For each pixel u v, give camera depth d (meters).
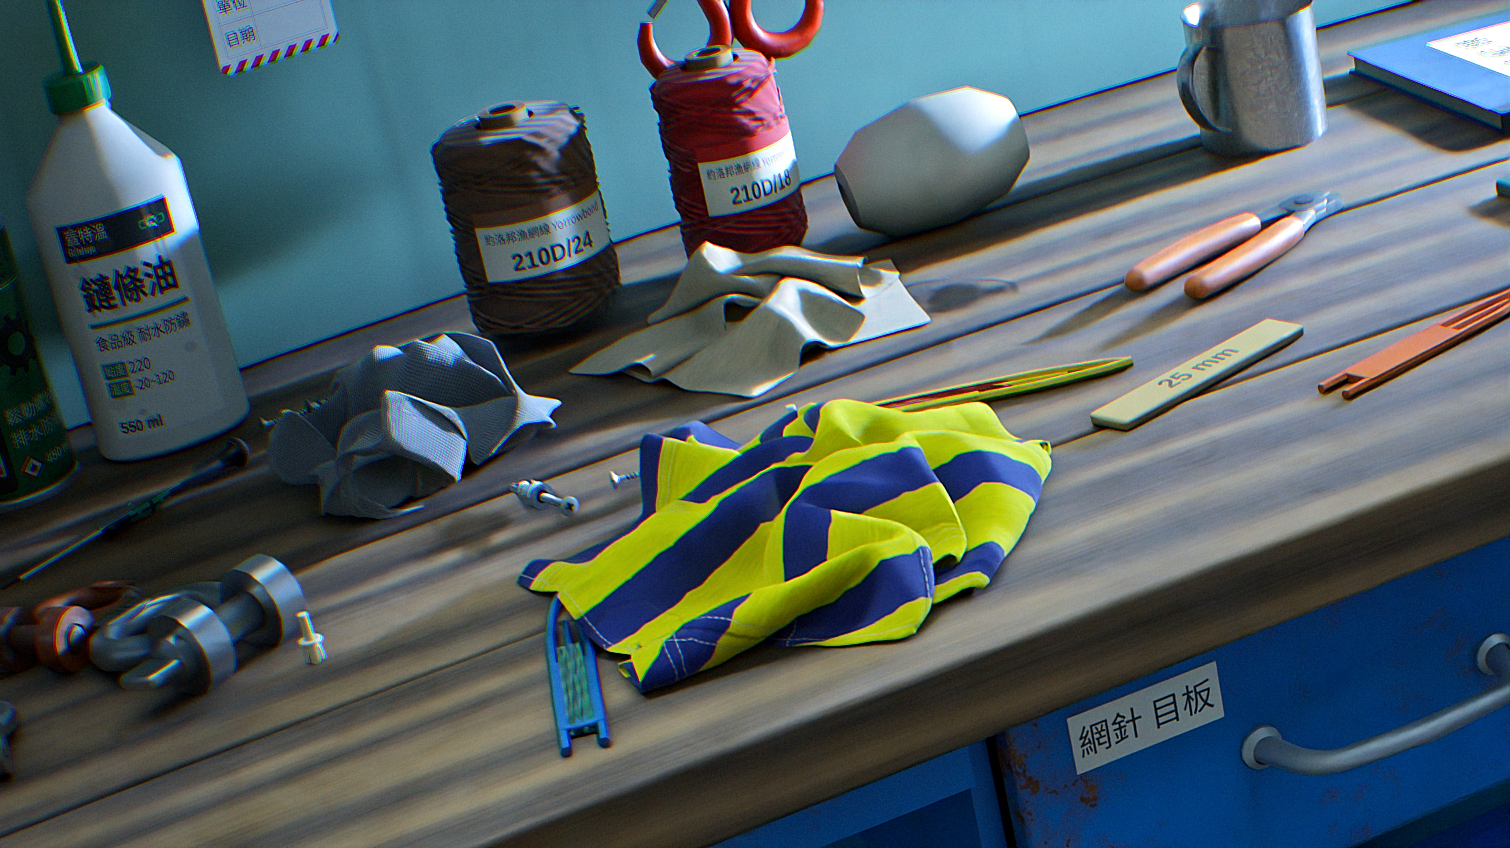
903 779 1.288
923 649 1.247
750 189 1.661
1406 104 1.806
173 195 1.556
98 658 1.345
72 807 1.248
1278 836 1.401
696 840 1.205
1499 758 1.449
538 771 1.204
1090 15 1.895
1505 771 1.454
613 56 1.752
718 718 1.220
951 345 1.555
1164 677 1.336
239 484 1.549
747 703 1.228
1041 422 1.444
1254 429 1.396
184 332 1.582
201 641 1.304
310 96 1.671
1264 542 1.288
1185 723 1.350
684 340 1.616
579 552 1.394
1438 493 1.320
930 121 1.685
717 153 1.647
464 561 1.407
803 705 1.219
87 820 1.231
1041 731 1.315
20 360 1.552
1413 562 1.328
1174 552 1.292
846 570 1.259
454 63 1.706
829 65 1.822
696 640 1.248
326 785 1.223
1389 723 1.408
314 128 1.679
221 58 1.597
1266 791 1.388
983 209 1.747
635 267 1.756
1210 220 1.667
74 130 1.522
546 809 1.174
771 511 1.316
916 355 1.550
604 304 1.660
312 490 1.522
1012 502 1.328
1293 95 1.745
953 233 1.715
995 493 1.329
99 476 1.601
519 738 1.233
